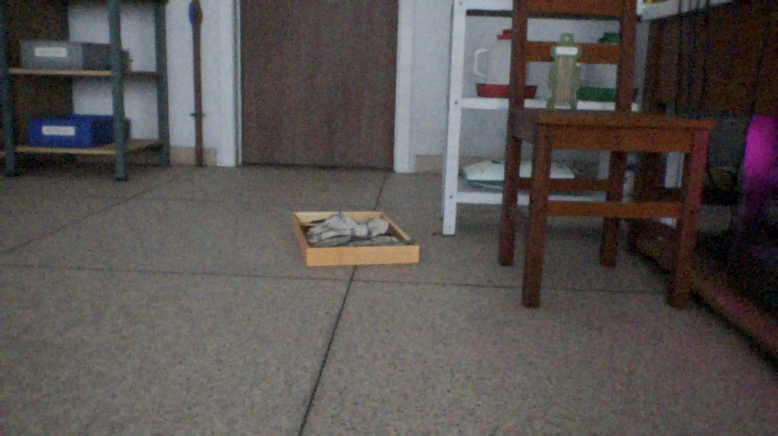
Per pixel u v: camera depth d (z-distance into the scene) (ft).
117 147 10.434
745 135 4.791
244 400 3.722
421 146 12.275
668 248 6.708
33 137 10.636
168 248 6.762
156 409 3.590
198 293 5.453
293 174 11.758
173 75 12.190
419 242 7.323
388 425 3.509
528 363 4.322
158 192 9.715
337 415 3.594
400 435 3.415
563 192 7.763
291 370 4.114
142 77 12.219
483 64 11.933
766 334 4.475
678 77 6.073
